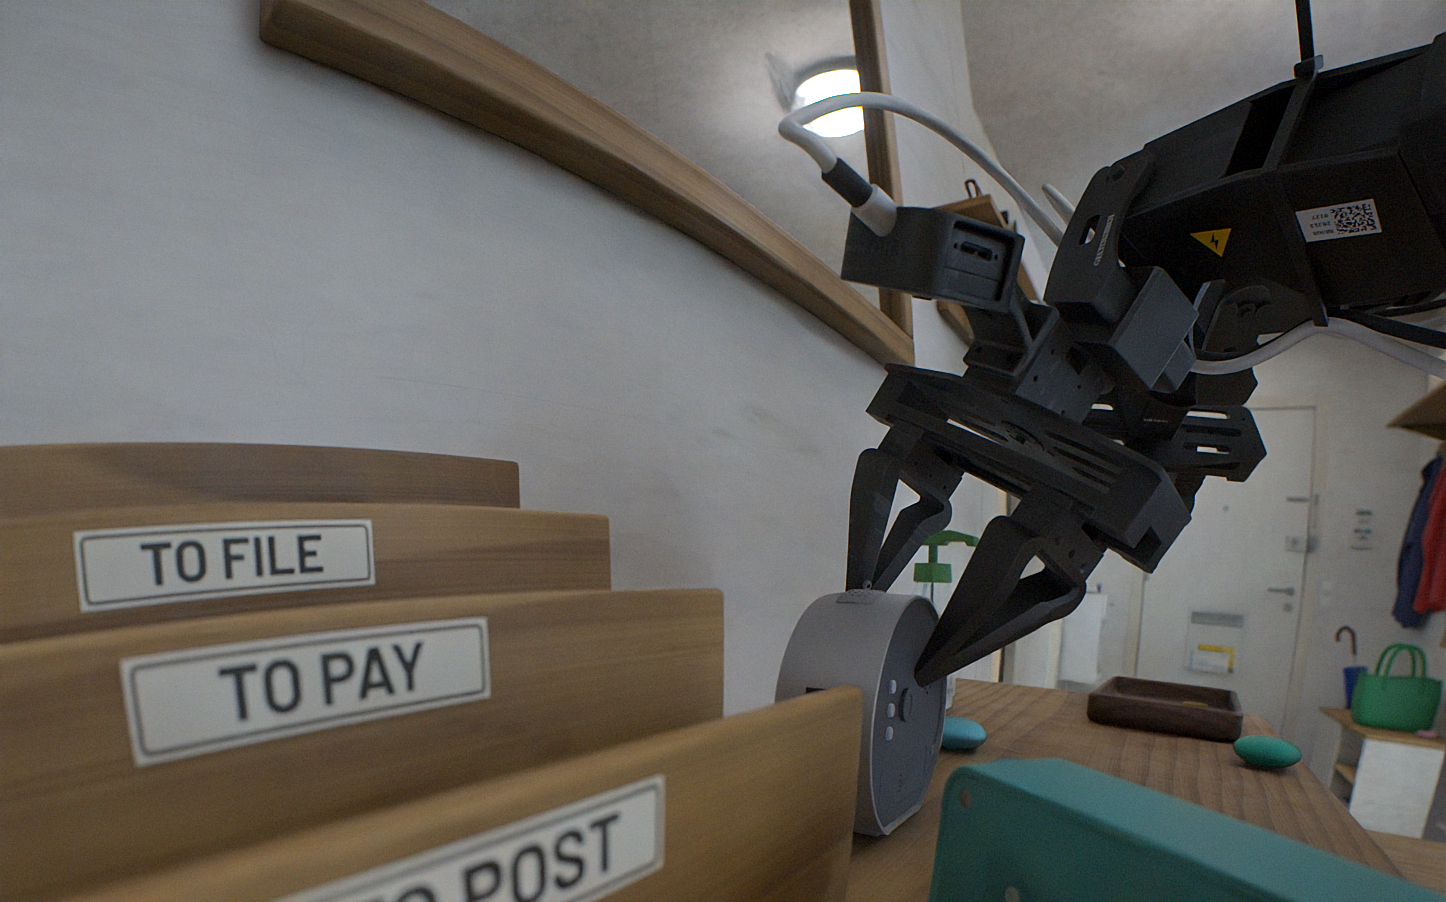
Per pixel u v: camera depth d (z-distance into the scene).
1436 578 1.802
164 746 0.098
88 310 0.160
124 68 0.143
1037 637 2.268
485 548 0.187
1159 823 0.096
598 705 0.164
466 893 0.087
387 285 0.224
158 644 0.095
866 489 0.273
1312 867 0.073
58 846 0.088
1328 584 2.488
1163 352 0.174
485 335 0.258
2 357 0.148
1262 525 2.682
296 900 0.071
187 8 0.148
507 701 0.144
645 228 0.309
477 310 0.253
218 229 0.179
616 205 0.293
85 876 0.092
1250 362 0.174
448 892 0.085
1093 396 0.205
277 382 0.206
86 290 0.158
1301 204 0.120
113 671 0.091
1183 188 0.144
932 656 0.249
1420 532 1.922
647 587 0.355
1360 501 2.289
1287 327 0.209
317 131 0.190
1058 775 0.127
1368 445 2.197
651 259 0.316
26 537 0.110
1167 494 0.168
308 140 0.189
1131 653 3.379
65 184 0.145
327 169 0.197
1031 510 0.204
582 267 0.286
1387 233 0.109
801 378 0.438
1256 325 0.209
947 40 0.644
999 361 0.200
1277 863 0.076
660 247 0.319
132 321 0.170
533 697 0.149
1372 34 0.815
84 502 0.149
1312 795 0.272
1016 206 1.878
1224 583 2.904
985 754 0.389
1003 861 0.128
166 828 0.100
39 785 0.085
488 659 0.139
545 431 0.290
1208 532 2.907
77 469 0.146
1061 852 0.110
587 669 0.159
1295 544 2.540
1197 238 0.154
